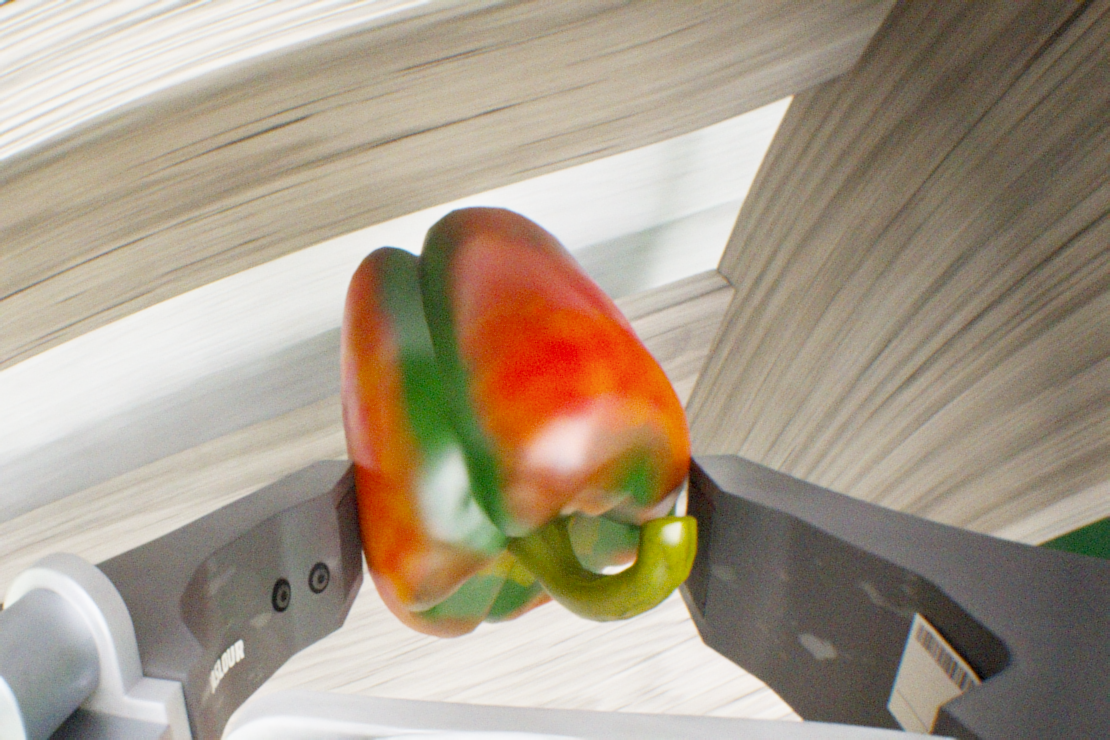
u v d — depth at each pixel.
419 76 0.159
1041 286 0.162
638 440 0.098
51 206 0.162
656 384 0.100
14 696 0.052
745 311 0.253
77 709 0.067
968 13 0.164
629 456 0.099
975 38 0.164
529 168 0.188
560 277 0.111
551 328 0.104
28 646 0.056
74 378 0.304
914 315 0.187
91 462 0.356
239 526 0.105
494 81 0.163
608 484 0.101
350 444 0.134
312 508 0.113
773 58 0.175
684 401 0.310
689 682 0.290
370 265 0.145
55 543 0.270
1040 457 0.171
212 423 0.358
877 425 0.207
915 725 0.059
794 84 0.184
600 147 0.186
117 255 0.179
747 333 0.256
